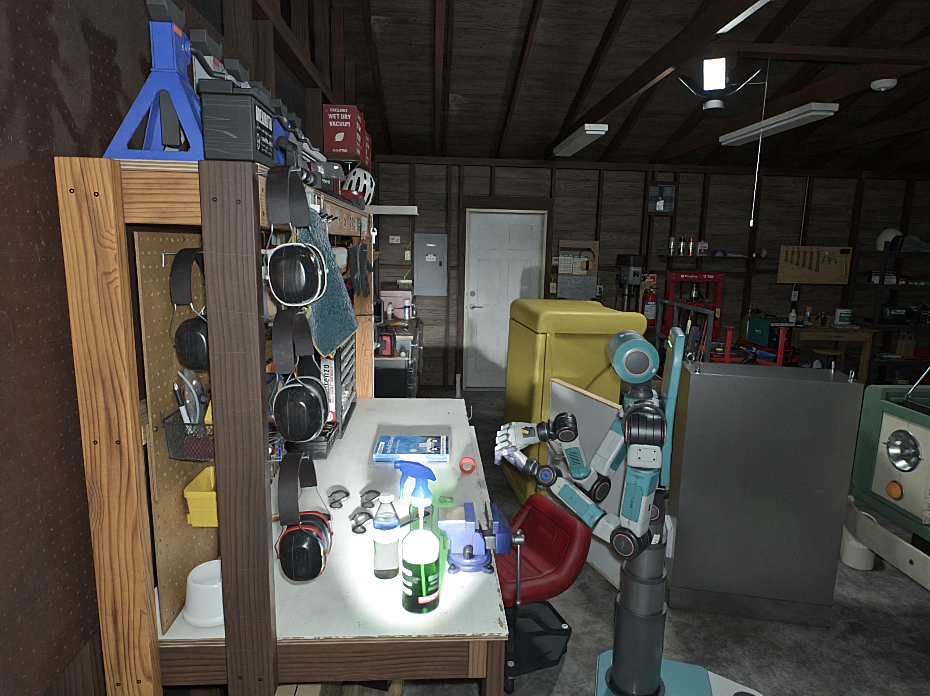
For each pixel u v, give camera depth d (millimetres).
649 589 1877
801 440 2565
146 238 1075
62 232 987
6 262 896
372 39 4488
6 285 897
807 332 6467
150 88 1062
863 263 7012
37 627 977
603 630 2633
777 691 2293
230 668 1150
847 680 2361
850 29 4456
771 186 6778
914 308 6894
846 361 7222
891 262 7032
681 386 2819
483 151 6682
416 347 5314
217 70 1275
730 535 2695
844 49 2807
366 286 2375
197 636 1182
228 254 1010
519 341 3969
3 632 899
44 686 997
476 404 6297
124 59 1228
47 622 1002
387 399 2997
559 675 2350
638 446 1635
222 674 1196
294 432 1028
